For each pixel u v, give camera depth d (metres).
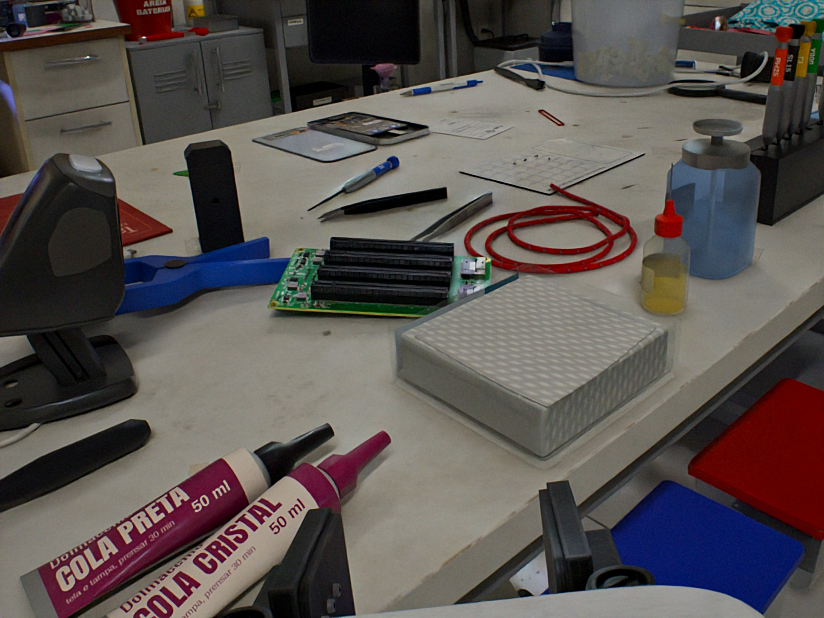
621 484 0.443
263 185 0.770
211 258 0.557
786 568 0.894
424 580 0.303
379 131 0.923
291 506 0.311
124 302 0.494
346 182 0.739
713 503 1.002
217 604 0.280
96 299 0.399
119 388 0.419
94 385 0.425
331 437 0.363
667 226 0.480
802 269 0.554
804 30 0.615
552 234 0.630
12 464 0.372
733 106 1.024
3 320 0.385
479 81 1.196
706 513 0.986
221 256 0.563
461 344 0.410
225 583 0.285
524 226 0.645
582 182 0.749
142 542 0.302
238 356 0.465
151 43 2.844
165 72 2.877
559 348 0.402
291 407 0.414
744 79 1.105
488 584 0.371
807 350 1.741
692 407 0.438
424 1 4.295
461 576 0.319
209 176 0.584
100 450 0.364
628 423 0.393
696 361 0.445
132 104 2.651
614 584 0.136
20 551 0.318
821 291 0.544
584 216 0.649
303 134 0.943
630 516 0.986
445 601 0.316
